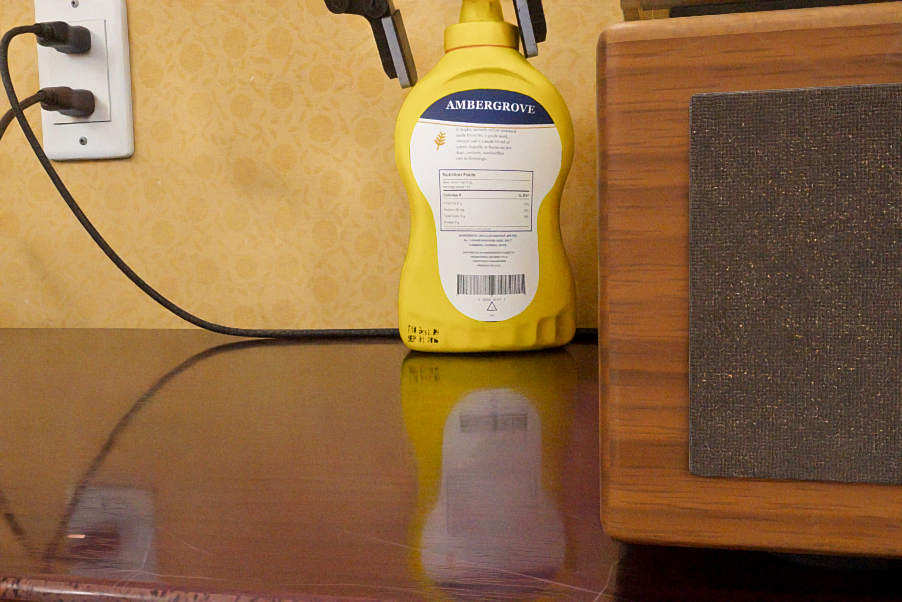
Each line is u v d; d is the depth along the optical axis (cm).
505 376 39.5
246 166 61.2
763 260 14.0
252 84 60.5
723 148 14.0
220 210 61.9
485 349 46.0
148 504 22.3
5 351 51.8
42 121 63.7
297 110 60.0
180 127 62.0
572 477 23.7
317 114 59.7
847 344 13.9
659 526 15.0
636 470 15.0
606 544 18.8
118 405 35.0
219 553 18.8
